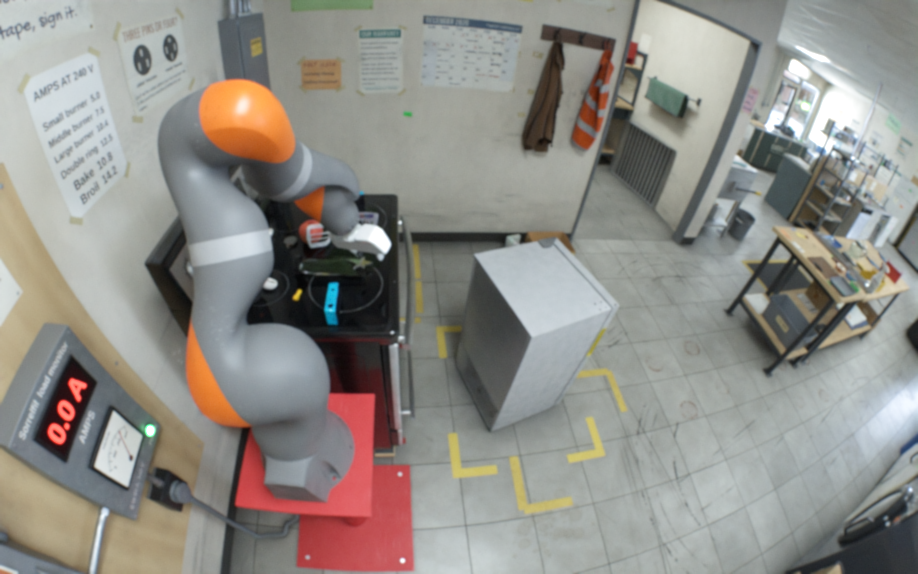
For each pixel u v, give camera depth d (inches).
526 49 80.30
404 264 109.74
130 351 33.32
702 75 108.93
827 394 74.61
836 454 58.54
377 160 98.03
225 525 48.13
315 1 67.73
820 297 93.25
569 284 57.79
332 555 50.17
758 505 53.95
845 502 46.90
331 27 72.61
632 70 145.14
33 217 19.09
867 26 49.47
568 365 62.55
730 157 103.94
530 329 50.17
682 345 91.19
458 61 81.55
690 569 46.55
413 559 51.16
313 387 21.60
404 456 66.61
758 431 68.75
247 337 20.52
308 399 21.48
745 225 133.80
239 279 19.07
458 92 87.12
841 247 81.72
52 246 21.70
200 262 18.35
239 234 18.86
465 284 104.98
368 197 59.22
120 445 24.22
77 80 21.72
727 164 105.93
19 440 12.88
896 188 167.44
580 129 92.22
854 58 93.72
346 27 73.13
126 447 24.97
